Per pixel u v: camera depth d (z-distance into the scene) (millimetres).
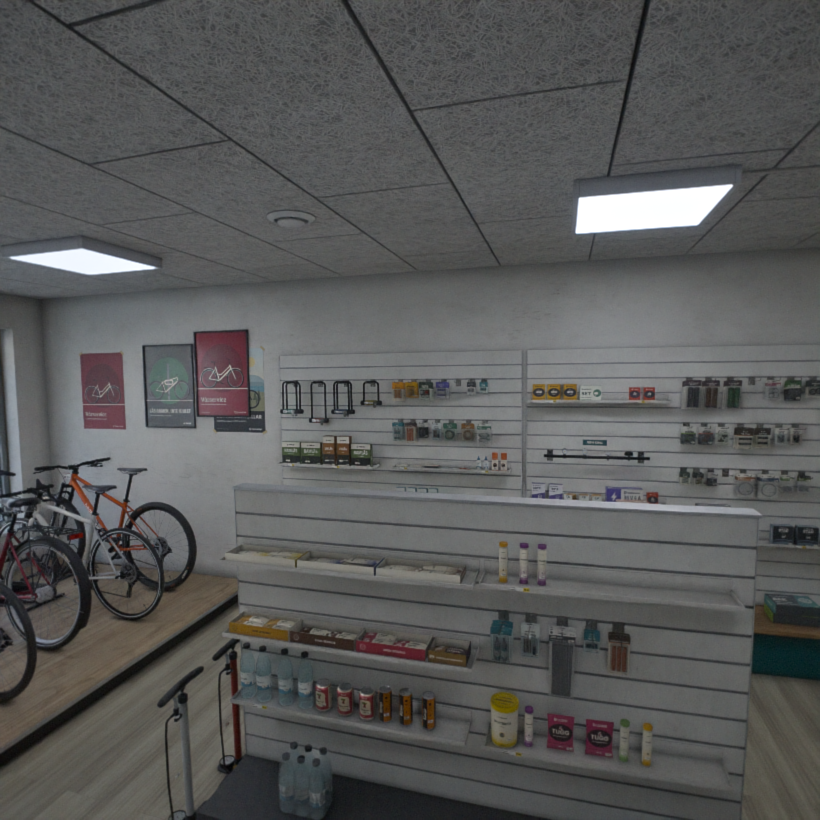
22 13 1057
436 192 2203
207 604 3993
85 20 1097
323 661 2212
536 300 3677
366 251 3247
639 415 3528
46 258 2985
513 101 1462
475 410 3834
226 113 1508
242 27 1129
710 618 1777
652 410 3503
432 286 3873
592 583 1865
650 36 1171
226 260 3437
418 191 2189
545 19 1115
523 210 2457
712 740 1803
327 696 2112
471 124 1599
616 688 1881
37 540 3329
